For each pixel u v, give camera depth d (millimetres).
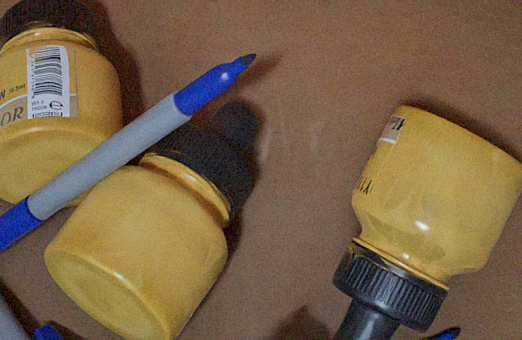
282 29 392
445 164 320
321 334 360
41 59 335
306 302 363
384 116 382
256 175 376
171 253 318
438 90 384
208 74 307
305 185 375
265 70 387
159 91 385
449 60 388
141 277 312
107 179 333
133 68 388
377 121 381
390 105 383
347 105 383
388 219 324
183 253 321
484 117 381
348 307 362
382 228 328
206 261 328
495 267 366
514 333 359
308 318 362
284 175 376
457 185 319
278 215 372
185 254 321
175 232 320
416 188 321
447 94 384
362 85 385
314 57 388
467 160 319
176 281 319
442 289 364
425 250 324
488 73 386
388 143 333
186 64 388
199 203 328
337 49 389
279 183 375
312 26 392
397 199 323
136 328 335
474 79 385
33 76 331
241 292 364
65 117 325
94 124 330
